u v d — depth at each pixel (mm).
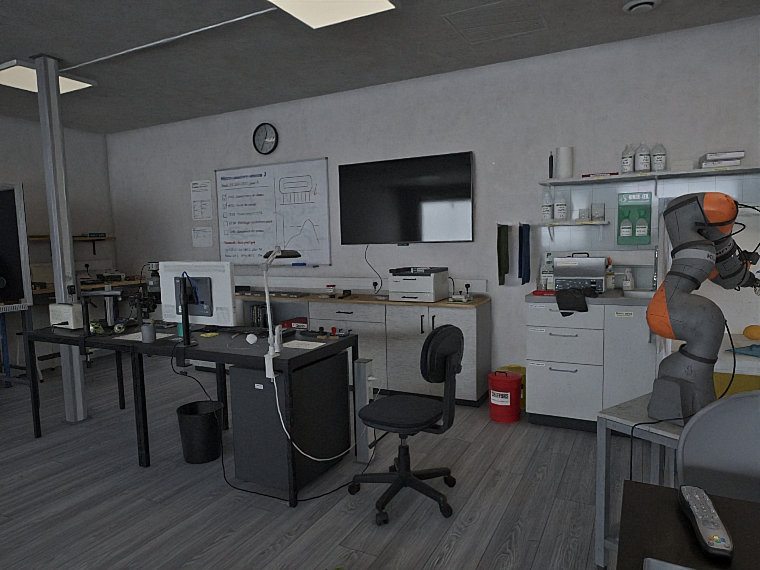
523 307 4000
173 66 3797
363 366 2896
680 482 1373
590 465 2857
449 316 3843
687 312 1765
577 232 3759
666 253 2701
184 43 3367
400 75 4143
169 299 2912
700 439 1388
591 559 2032
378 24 3148
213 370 5118
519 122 3879
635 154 3389
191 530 2311
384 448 3161
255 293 4721
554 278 3452
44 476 2895
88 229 5898
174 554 2135
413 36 3349
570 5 2955
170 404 4140
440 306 3847
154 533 2294
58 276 3661
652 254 3511
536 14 3058
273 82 4239
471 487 2641
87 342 3114
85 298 3119
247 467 2700
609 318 3150
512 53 3708
